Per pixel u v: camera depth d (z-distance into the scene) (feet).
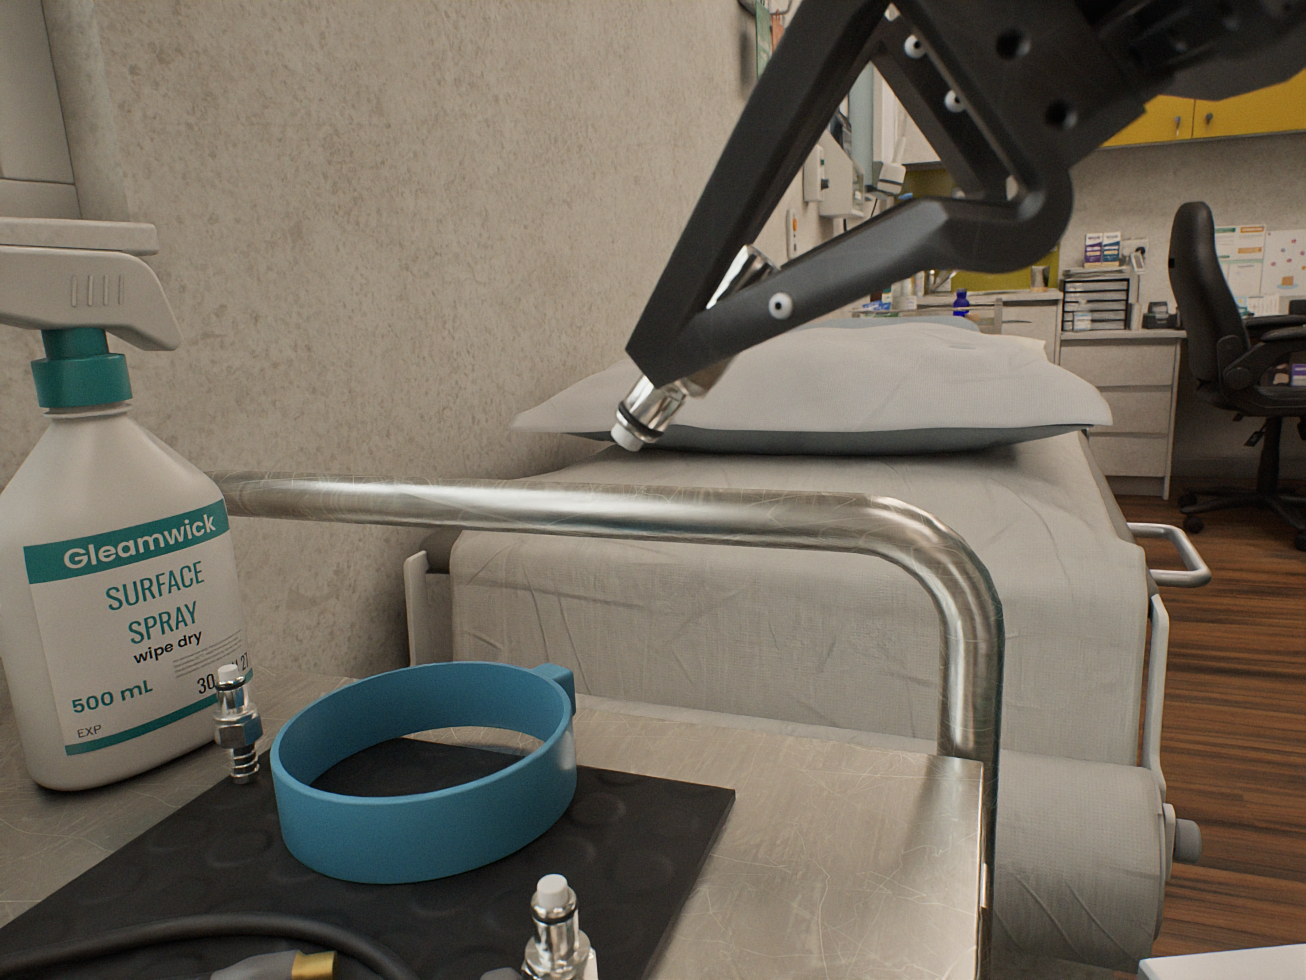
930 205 0.456
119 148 1.808
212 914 0.901
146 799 1.181
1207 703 7.106
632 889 0.940
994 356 2.662
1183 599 9.249
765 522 1.219
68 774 1.188
